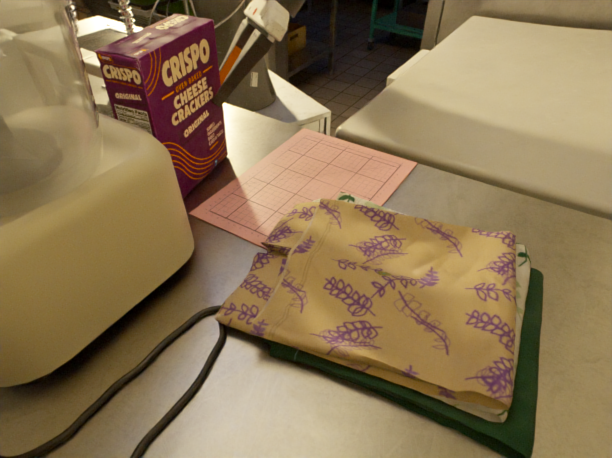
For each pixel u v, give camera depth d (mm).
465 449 392
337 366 435
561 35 1341
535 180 776
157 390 430
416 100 1016
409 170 719
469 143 871
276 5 592
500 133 901
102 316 449
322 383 436
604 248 588
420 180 703
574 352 468
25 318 381
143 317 495
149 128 559
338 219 582
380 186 685
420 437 399
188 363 452
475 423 394
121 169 424
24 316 380
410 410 417
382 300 476
